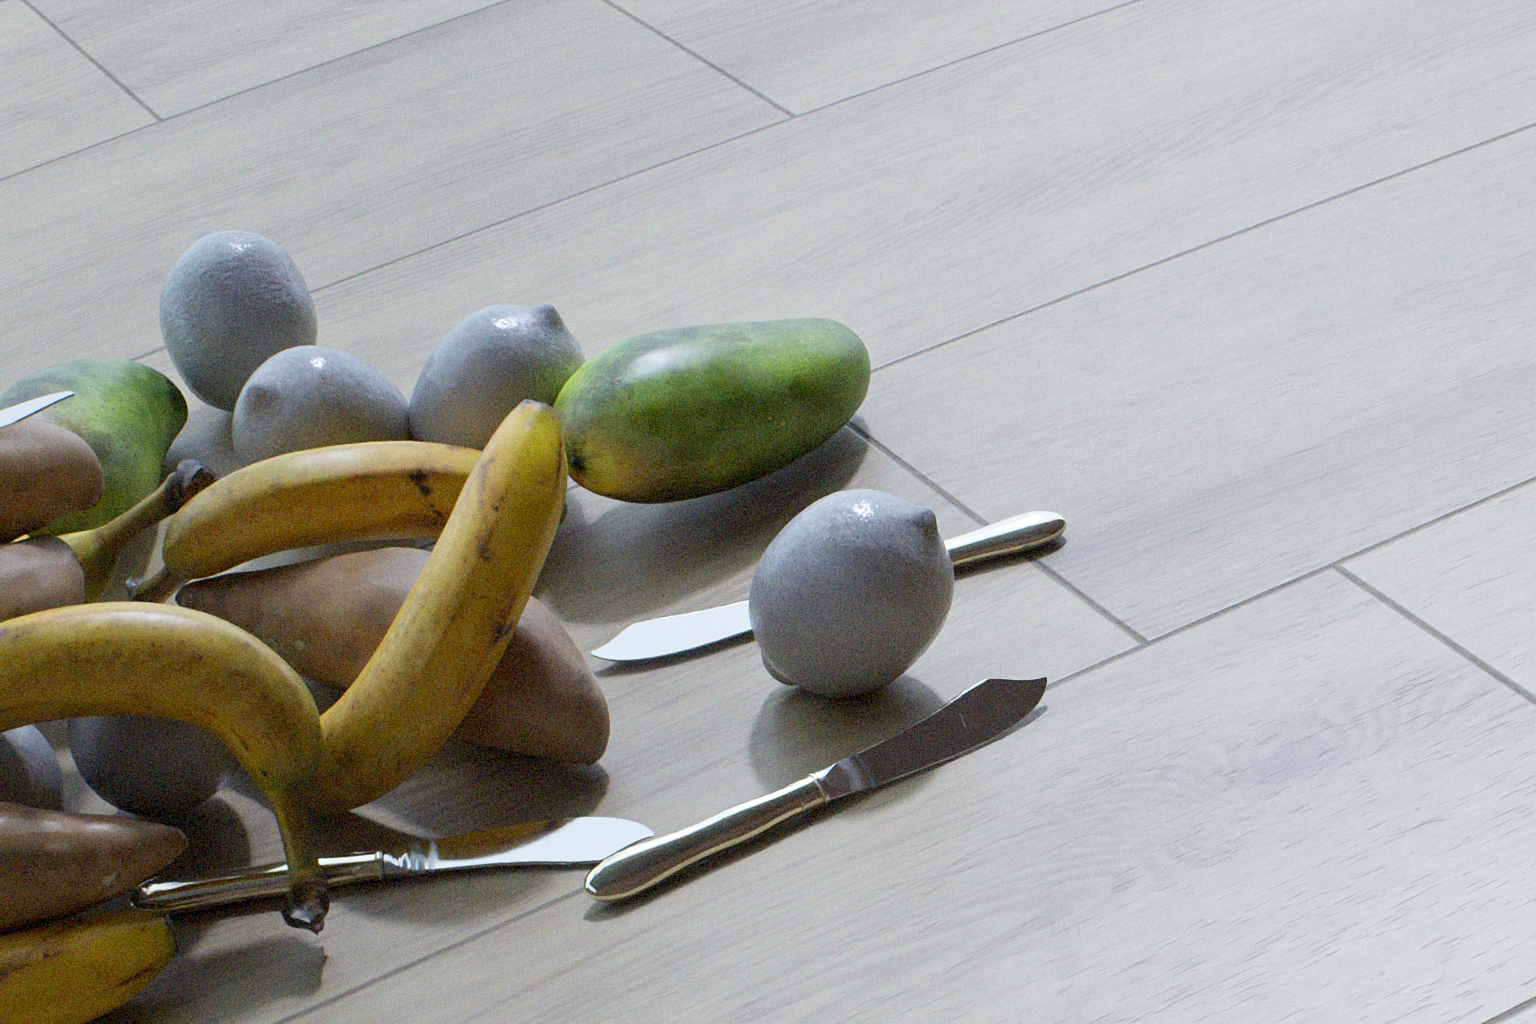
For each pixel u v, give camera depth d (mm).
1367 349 1509
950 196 1653
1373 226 1600
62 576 1284
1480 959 1179
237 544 1333
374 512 1347
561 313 1589
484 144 1743
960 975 1189
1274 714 1298
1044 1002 1175
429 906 1239
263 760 1213
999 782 1276
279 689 1215
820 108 1744
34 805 1218
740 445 1413
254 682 1211
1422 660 1320
